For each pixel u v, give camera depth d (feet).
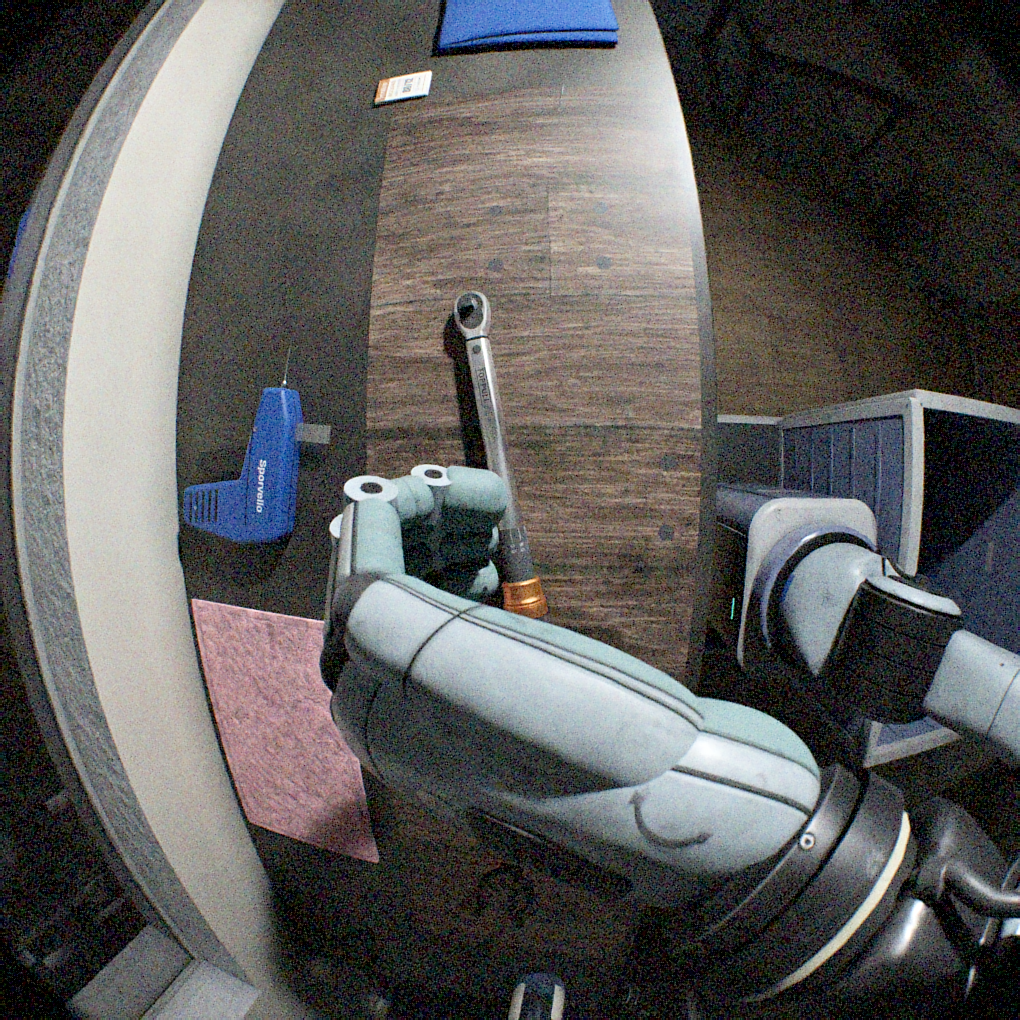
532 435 1.037
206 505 1.101
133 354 0.988
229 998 0.895
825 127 3.098
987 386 2.734
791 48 1.860
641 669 0.273
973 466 2.213
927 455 2.807
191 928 1.000
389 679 0.295
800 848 0.188
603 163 0.940
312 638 1.166
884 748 1.655
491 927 1.225
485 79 0.951
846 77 1.904
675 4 3.091
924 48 1.784
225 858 1.184
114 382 0.934
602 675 0.264
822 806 0.207
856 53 1.651
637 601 1.038
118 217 0.792
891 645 0.990
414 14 0.941
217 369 1.152
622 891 0.240
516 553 0.990
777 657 1.688
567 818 0.251
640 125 0.909
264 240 1.094
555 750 0.251
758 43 1.980
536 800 0.263
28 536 0.853
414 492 0.473
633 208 0.944
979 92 2.054
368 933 1.328
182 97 0.815
